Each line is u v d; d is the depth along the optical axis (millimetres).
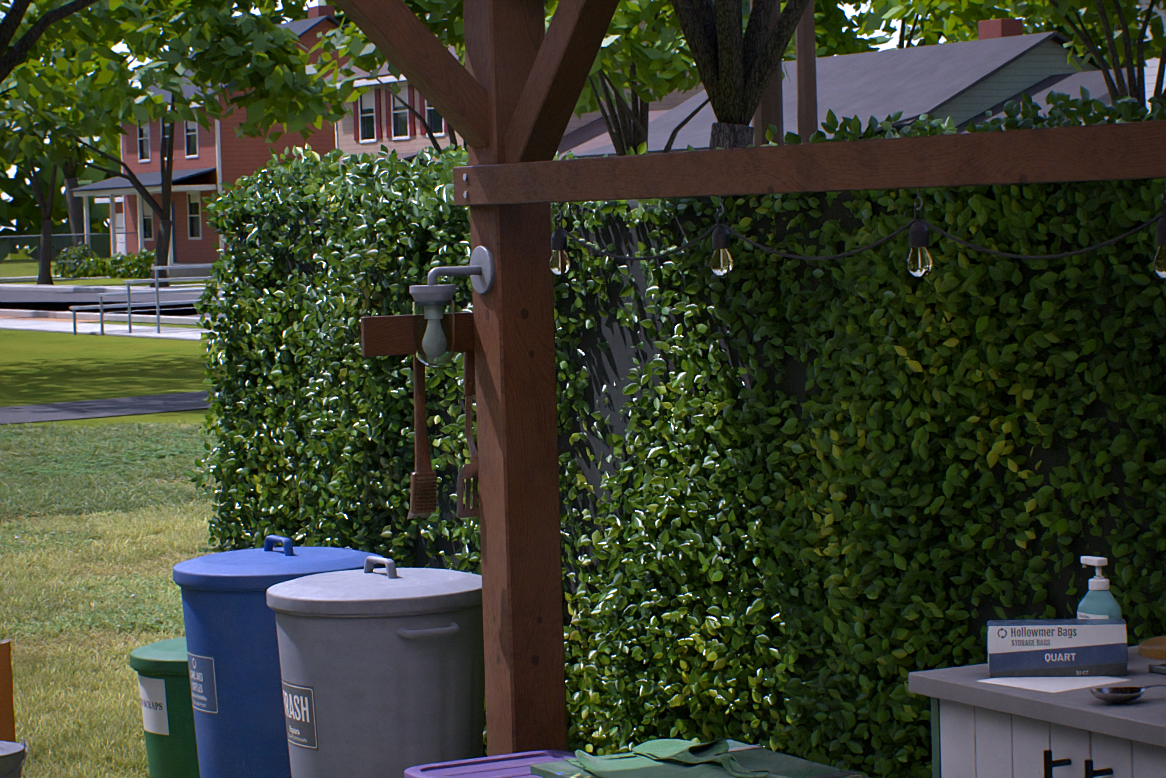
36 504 17453
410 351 6801
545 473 6816
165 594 12913
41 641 11628
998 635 4459
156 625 11973
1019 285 5796
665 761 5901
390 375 8300
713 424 6797
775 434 6606
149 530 15815
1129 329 5426
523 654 6806
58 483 18679
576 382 7441
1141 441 5484
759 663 6729
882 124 6476
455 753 7428
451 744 7416
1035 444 5804
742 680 6781
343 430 8514
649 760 5912
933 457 6092
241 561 8012
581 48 6485
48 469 19769
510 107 6741
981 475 5984
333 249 8617
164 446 21534
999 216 5815
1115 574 5627
